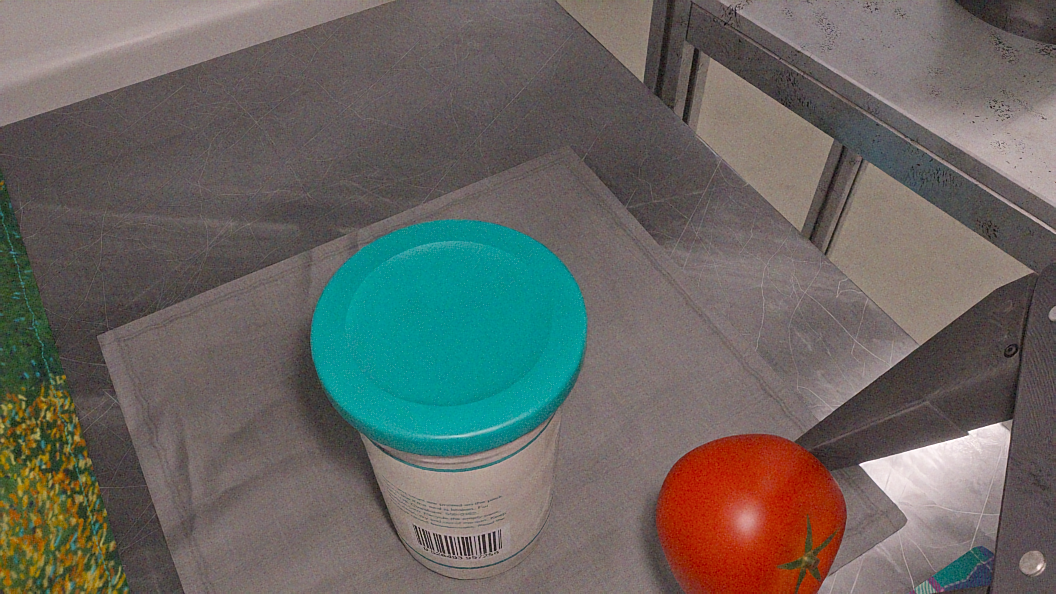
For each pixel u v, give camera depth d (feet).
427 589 1.247
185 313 1.560
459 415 0.879
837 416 0.988
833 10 2.105
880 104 1.909
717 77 6.517
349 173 1.789
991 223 1.841
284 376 1.475
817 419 1.416
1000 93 1.907
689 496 0.908
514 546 1.190
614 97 1.934
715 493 0.892
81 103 1.934
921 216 5.615
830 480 0.936
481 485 1.000
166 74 1.996
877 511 1.316
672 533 0.915
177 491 1.345
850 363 1.489
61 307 1.576
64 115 1.909
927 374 0.885
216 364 1.491
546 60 2.019
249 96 1.945
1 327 1.546
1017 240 1.811
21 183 1.777
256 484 1.351
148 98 1.943
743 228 1.686
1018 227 1.793
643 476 1.355
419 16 2.131
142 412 1.433
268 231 1.689
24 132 1.874
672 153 1.819
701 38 2.267
